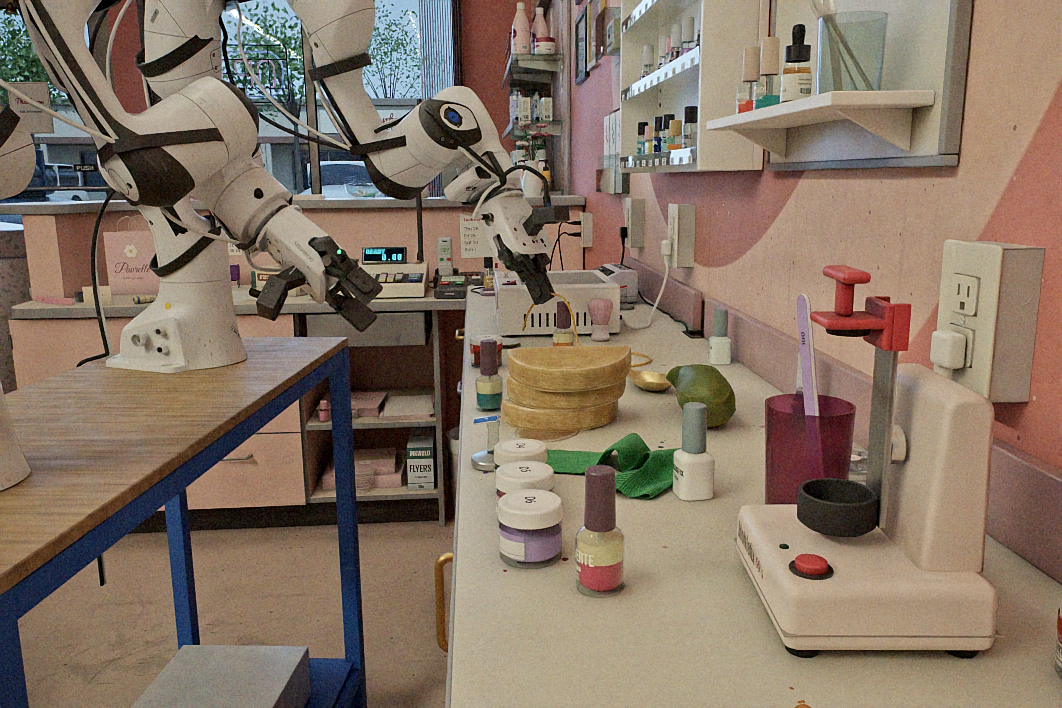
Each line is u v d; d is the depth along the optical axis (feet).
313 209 9.911
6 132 2.803
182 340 4.497
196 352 4.536
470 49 15.318
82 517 2.567
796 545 1.725
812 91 3.226
